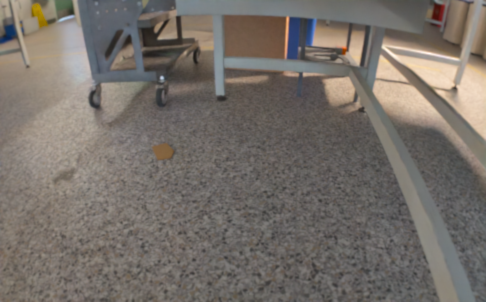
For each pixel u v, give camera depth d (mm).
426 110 1261
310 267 568
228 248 607
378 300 495
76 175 797
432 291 498
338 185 789
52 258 541
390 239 623
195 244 613
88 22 1011
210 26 3040
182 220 671
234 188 773
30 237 581
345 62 1300
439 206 711
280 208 713
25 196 702
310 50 1466
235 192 760
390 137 623
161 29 1635
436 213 419
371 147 960
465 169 858
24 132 1027
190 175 815
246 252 600
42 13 4943
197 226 657
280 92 1349
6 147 926
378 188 779
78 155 888
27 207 666
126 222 655
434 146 980
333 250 604
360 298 502
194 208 706
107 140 970
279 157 899
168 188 766
